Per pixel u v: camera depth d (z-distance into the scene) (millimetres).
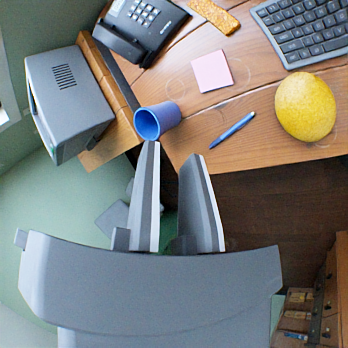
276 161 268
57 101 294
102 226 1420
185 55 254
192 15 180
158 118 285
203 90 275
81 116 346
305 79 118
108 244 1544
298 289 1297
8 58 167
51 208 1164
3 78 208
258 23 122
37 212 1045
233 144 316
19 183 938
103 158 682
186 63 265
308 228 906
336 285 343
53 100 285
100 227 1411
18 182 930
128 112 421
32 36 175
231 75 228
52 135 288
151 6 168
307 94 123
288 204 973
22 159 980
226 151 337
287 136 225
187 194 80
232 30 162
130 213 66
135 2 162
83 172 1470
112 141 537
